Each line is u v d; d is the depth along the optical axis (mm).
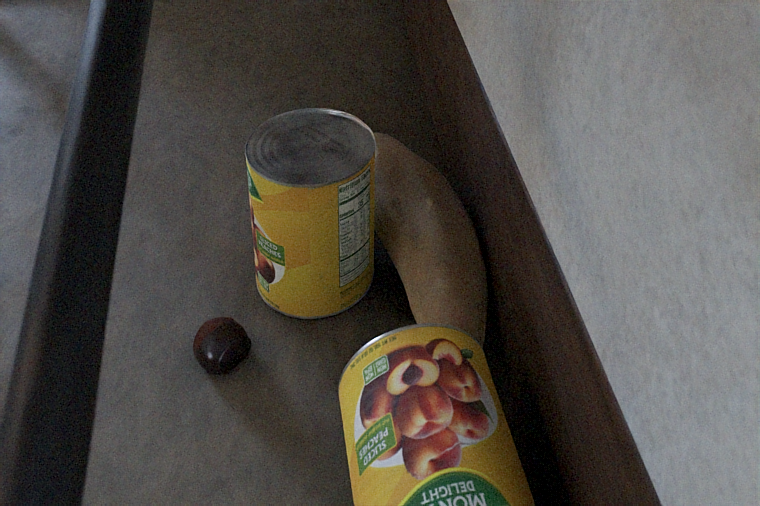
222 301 468
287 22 805
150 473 369
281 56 740
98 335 160
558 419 336
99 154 183
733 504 196
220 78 699
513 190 395
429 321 423
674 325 226
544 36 338
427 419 320
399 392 334
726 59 193
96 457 375
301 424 397
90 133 186
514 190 393
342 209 428
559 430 335
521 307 389
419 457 306
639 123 245
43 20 786
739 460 193
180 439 386
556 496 342
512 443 332
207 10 823
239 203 548
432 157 606
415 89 696
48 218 171
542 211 352
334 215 426
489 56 441
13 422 142
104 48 204
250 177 431
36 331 153
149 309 460
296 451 384
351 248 446
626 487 262
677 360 225
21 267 485
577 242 307
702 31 204
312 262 437
